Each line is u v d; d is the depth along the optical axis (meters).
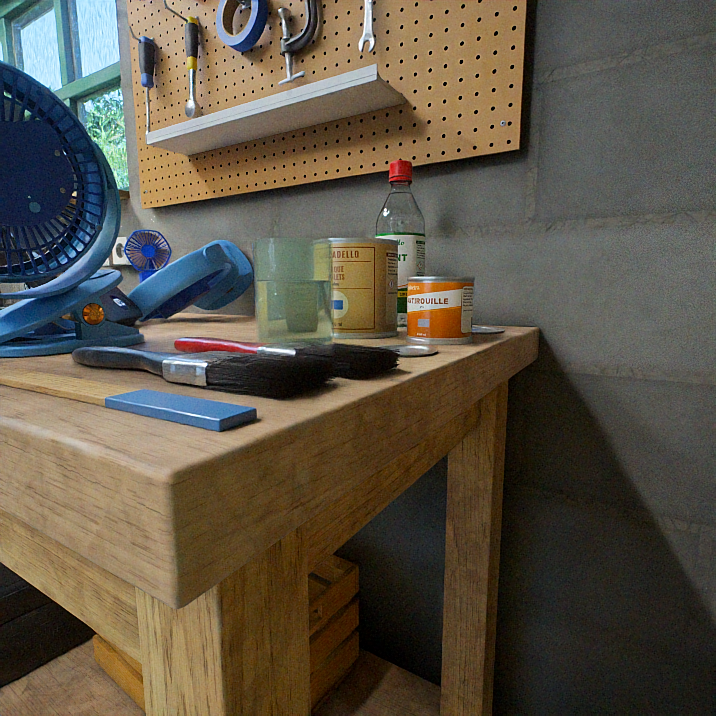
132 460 0.154
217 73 0.937
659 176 0.589
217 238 1.034
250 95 0.899
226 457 0.162
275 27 0.846
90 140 0.444
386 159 0.763
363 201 0.823
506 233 0.699
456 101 0.689
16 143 0.377
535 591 0.748
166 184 1.067
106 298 0.641
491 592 0.700
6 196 0.377
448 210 0.742
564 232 0.656
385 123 0.755
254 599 0.232
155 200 1.096
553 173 0.654
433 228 0.760
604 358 0.650
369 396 0.250
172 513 0.145
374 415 0.254
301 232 0.906
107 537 0.166
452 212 0.739
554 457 0.704
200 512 0.153
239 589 0.222
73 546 0.182
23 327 0.393
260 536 0.180
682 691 0.653
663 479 0.631
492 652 0.741
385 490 0.404
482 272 0.726
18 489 0.203
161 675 0.245
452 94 0.691
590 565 0.697
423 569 0.858
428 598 0.860
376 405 0.255
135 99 1.086
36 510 0.196
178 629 0.230
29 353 0.390
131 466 0.152
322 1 0.787
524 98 0.661
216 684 0.219
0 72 0.376
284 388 0.239
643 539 0.654
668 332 0.606
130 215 1.195
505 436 0.699
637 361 0.629
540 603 0.747
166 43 1.005
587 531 0.693
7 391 0.258
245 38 0.839
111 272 0.490
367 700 0.782
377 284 0.526
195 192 1.019
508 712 0.803
